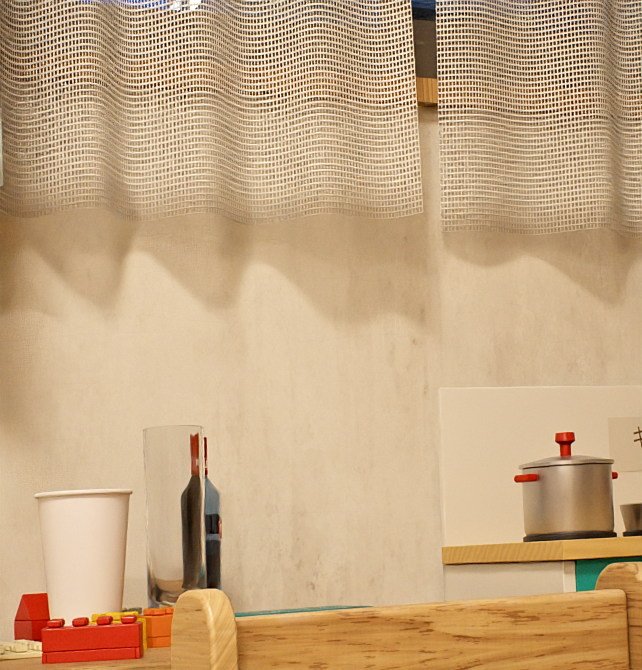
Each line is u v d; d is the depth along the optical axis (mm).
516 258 1849
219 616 776
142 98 1665
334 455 1738
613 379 1884
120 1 1663
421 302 1796
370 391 1762
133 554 1642
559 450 1819
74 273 1646
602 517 1630
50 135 1602
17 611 1511
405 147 1807
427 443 1783
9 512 1598
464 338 1813
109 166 1608
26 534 1602
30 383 1618
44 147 1605
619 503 1842
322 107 1675
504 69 1901
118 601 1419
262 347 1718
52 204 1595
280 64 1828
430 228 1809
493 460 1786
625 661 920
